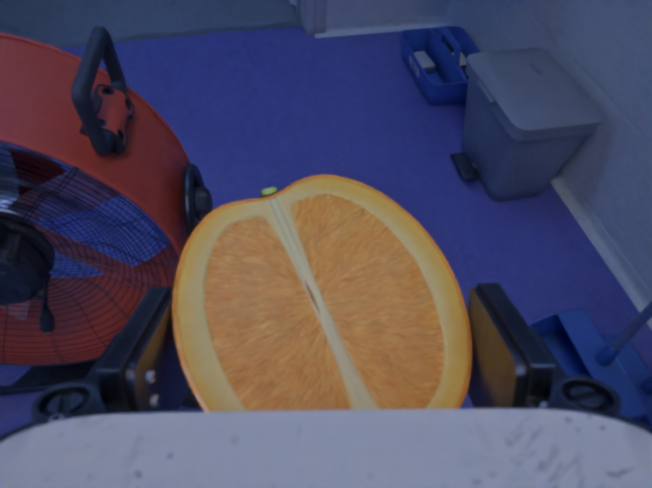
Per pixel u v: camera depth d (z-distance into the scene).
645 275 1.373
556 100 1.389
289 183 1.634
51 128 0.706
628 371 1.186
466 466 0.064
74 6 2.314
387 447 0.067
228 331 0.131
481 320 0.129
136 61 2.042
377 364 0.132
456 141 1.793
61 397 0.100
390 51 2.148
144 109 0.883
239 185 1.621
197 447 0.067
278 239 0.144
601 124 1.452
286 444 0.067
